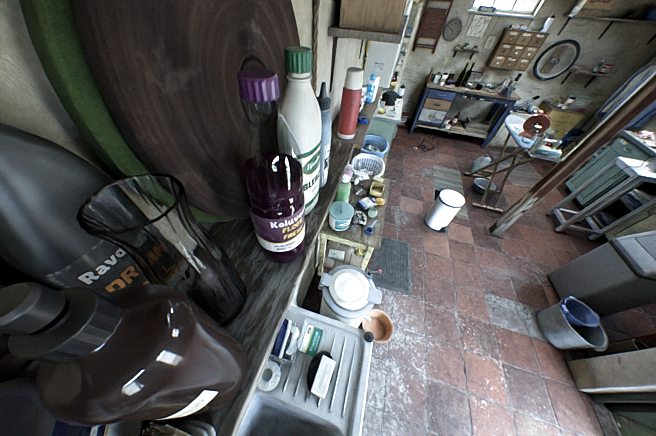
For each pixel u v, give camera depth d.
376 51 1.537
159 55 0.181
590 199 2.734
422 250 2.313
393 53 1.516
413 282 2.051
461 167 3.466
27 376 0.179
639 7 2.719
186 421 0.217
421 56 3.709
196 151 0.235
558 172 1.833
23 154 0.130
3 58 0.144
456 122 4.152
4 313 0.072
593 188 2.737
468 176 3.308
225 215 0.301
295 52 0.243
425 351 1.663
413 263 2.193
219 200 0.284
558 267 2.256
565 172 1.816
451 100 3.560
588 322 1.641
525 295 2.020
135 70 0.167
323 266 1.964
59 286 0.168
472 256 2.291
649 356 1.256
